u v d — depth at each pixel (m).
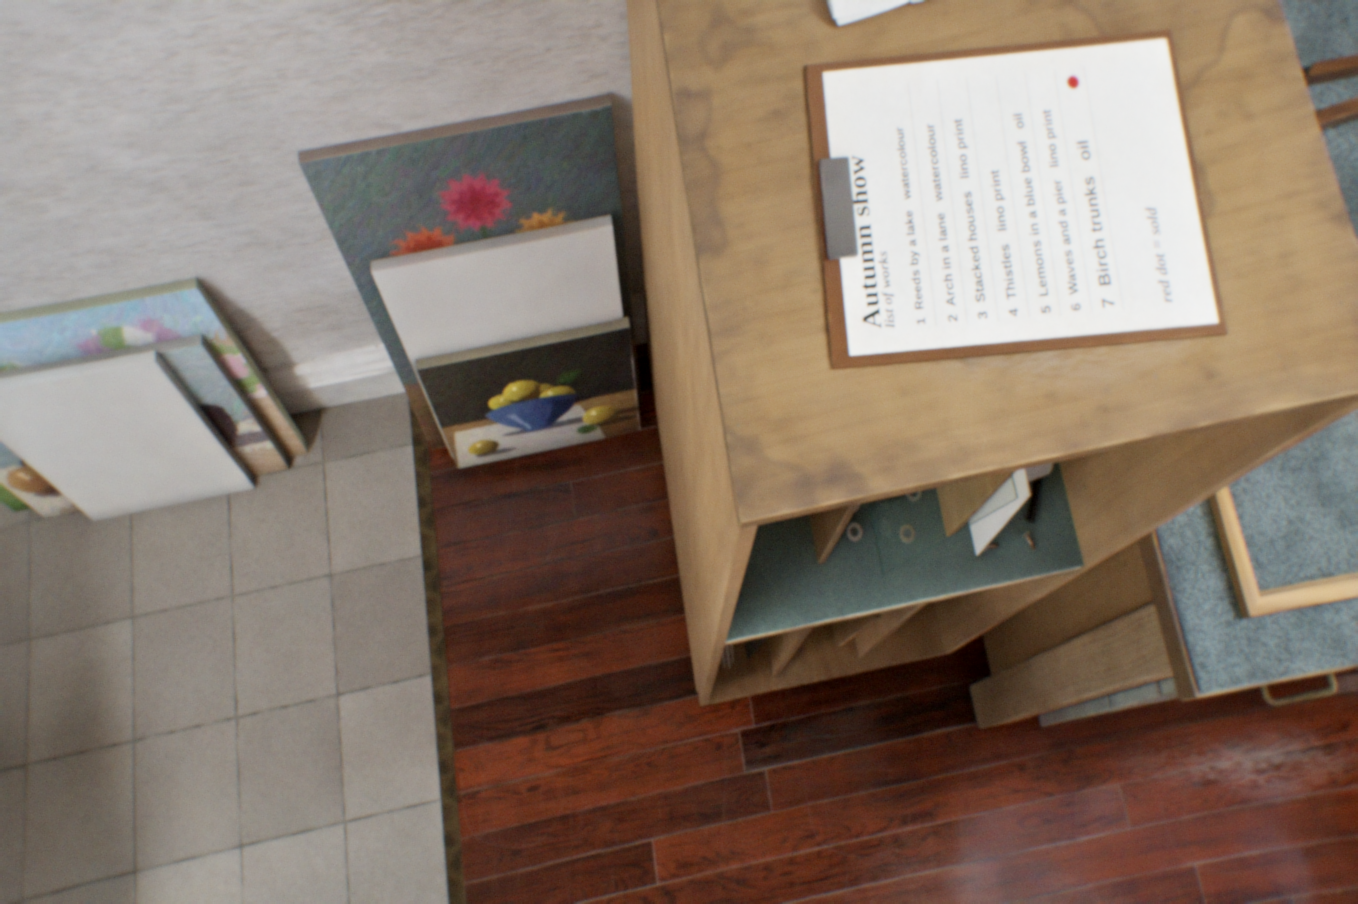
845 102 0.806
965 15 0.826
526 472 2.093
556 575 2.042
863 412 0.749
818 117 0.803
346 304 1.826
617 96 1.463
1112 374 0.754
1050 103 0.803
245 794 1.951
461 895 1.903
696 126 0.806
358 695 1.991
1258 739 1.957
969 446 0.742
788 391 0.754
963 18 0.826
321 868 1.918
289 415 2.019
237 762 1.966
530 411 1.973
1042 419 0.747
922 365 0.757
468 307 1.717
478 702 1.986
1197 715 1.968
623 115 1.503
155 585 2.046
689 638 1.984
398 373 1.867
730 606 1.026
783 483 0.737
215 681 2.001
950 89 0.807
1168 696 1.495
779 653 1.763
